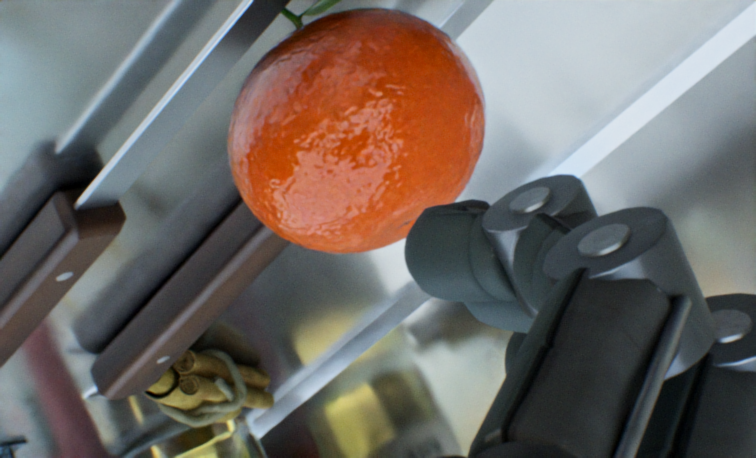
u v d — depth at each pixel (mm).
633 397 172
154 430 800
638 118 654
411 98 381
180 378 667
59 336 600
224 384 687
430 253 222
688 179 642
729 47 616
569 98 606
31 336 586
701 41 613
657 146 652
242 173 397
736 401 196
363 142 379
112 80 424
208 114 472
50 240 473
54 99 420
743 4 595
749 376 200
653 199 657
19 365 611
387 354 798
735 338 205
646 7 552
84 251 479
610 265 184
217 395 689
